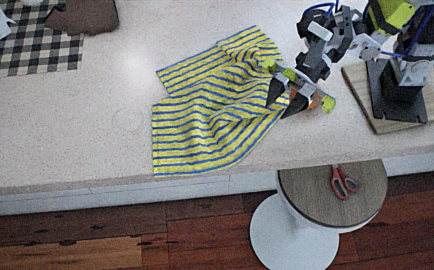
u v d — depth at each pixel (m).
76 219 1.688
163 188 1.620
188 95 0.889
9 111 0.891
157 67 0.962
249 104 0.864
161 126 0.871
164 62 0.970
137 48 0.993
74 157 0.833
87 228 1.669
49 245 1.626
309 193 1.122
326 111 0.767
